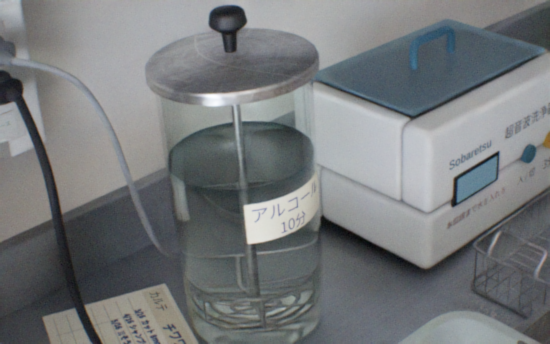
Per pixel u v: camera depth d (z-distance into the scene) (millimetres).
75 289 596
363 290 716
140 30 726
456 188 699
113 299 724
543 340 635
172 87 552
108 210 748
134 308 712
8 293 706
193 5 754
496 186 742
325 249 771
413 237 710
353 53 907
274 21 821
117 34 713
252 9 799
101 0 691
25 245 702
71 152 721
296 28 843
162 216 791
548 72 744
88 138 728
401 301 700
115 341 677
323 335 671
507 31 1055
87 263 751
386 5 916
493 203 748
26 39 627
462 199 710
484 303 689
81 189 740
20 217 708
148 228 679
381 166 707
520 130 739
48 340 683
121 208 757
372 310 693
